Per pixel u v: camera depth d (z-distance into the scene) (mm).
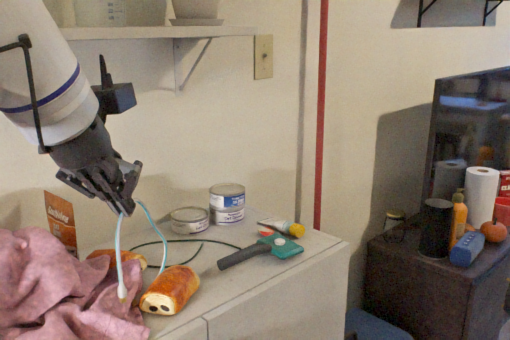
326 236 1060
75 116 531
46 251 747
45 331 652
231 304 809
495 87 2028
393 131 1872
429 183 1771
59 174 642
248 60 1244
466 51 2186
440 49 1999
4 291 671
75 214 996
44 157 924
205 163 1219
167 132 1114
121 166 610
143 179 1096
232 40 1191
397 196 2023
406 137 1961
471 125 1933
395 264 1809
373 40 1632
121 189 654
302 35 1370
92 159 579
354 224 1821
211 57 1156
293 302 927
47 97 498
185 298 795
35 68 477
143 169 1090
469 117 1899
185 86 1121
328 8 1425
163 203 1153
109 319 700
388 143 1866
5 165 876
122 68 997
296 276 914
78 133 549
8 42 451
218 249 1000
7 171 881
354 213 1802
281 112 1381
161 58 1058
